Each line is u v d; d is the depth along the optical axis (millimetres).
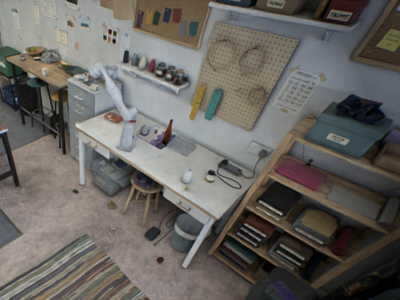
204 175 2001
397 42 1242
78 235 2509
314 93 1554
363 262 1801
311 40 1457
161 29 2034
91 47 2685
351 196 1507
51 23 2958
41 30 3151
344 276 1937
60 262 2307
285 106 1688
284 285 1591
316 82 1523
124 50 2399
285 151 1763
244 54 1697
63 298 2088
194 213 1859
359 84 1405
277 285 1598
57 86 2676
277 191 1829
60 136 3348
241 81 1786
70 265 2289
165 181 1943
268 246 2018
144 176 2326
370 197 1523
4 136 2459
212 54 1839
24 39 3509
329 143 1361
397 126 1379
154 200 2599
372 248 1425
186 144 2268
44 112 4046
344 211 1439
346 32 1351
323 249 1627
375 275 1085
